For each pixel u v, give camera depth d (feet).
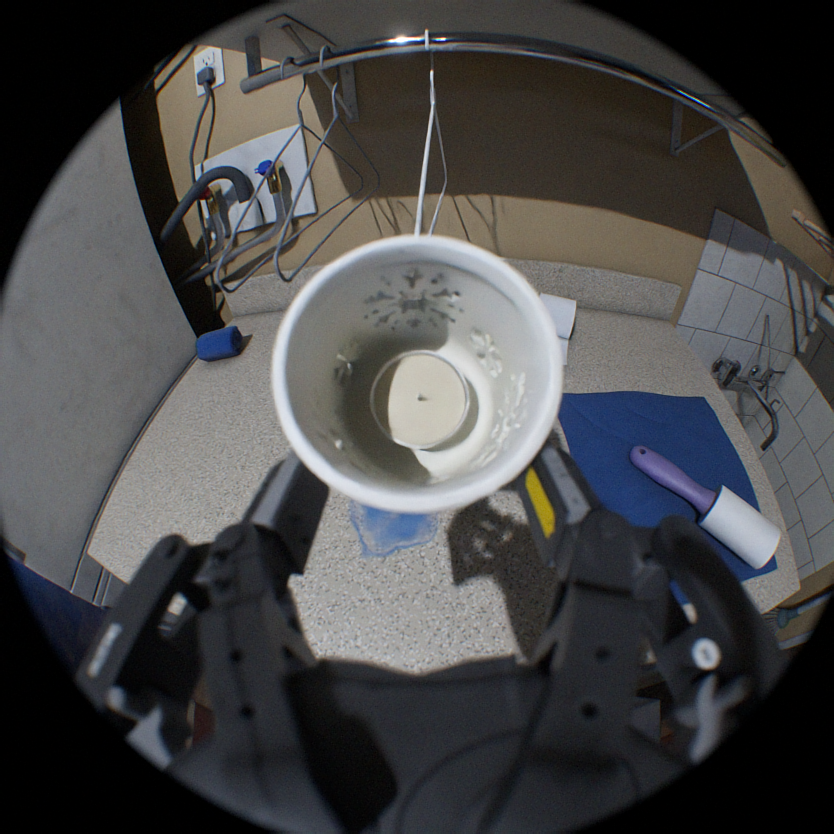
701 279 1.474
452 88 0.958
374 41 0.440
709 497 0.754
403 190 1.441
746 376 1.972
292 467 0.266
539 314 0.245
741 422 2.447
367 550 0.892
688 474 0.956
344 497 1.024
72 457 0.821
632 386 1.313
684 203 1.153
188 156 1.108
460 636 0.706
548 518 0.231
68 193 0.454
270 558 0.197
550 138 1.107
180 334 1.627
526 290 0.248
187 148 1.060
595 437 1.125
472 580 0.816
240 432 1.250
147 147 0.939
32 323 0.510
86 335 0.878
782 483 1.760
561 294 1.780
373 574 0.842
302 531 0.252
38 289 0.498
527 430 0.238
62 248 0.570
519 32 0.521
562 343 1.533
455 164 1.305
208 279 1.865
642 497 0.927
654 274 1.583
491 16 0.417
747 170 0.751
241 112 0.968
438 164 1.312
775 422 1.435
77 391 0.858
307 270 1.789
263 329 1.863
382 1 0.315
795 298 1.202
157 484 1.059
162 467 1.125
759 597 0.538
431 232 0.727
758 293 1.357
